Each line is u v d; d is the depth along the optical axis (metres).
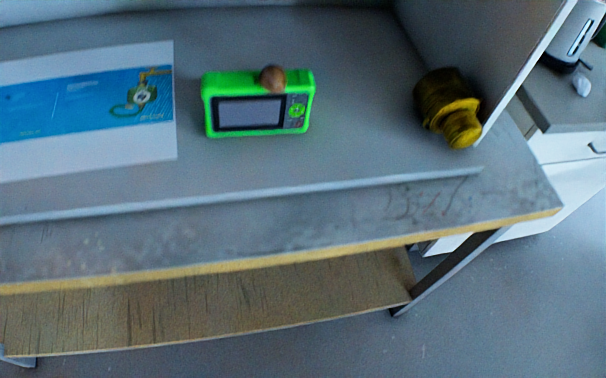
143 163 0.577
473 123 0.616
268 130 0.631
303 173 0.606
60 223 0.526
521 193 0.676
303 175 0.604
